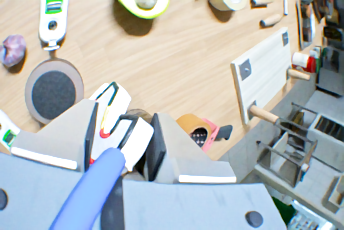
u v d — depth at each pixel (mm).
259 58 578
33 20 243
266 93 669
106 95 128
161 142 88
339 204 1629
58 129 68
